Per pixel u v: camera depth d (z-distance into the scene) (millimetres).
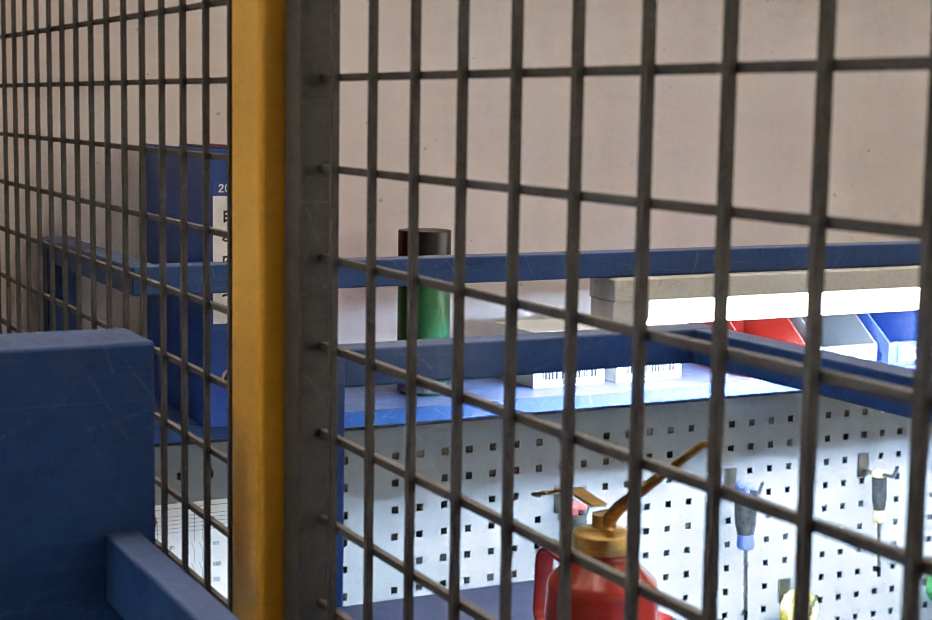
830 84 501
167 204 1895
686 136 2396
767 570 2499
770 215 532
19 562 881
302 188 879
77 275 1372
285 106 893
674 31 2364
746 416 2443
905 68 473
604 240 2350
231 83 1001
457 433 740
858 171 2559
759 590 2496
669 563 2408
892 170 2592
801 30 2473
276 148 901
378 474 2161
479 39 2215
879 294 2042
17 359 867
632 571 611
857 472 2561
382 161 2168
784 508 535
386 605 1230
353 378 1216
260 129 896
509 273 686
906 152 2602
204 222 1056
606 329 626
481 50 2218
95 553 900
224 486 2059
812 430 514
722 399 558
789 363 527
